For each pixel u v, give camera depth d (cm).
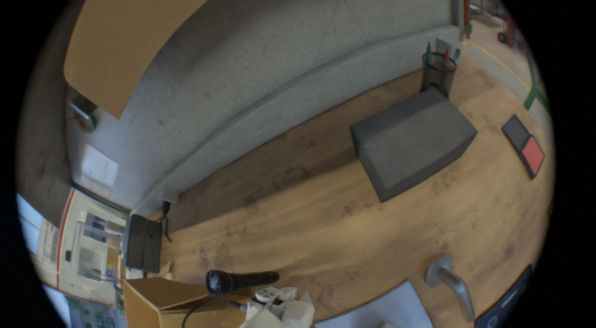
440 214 15.9
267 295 13.0
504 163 9.3
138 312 16.6
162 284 21.1
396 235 18.8
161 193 48.0
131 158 38.5
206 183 50.1
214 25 19.5
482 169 12.9
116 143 31.6
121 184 47.5
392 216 20.5
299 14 20.6
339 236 23.5
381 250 18.9
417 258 15.2
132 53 8.8
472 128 11.5
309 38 25.0
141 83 22.8
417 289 12.7
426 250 14.9
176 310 11.2
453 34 16.2
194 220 44.5
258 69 29.1
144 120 30.3
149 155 40.1
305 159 34.4
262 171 39.2
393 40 23.5
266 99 33.8
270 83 32.4
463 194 14.4
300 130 39.4
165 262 43.4
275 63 28.7
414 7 16.0
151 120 31.1
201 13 16.8
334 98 34.6
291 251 26.1
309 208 28.6
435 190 17.9
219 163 46.1
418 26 20.0
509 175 7.9
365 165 22.8
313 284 21.2
